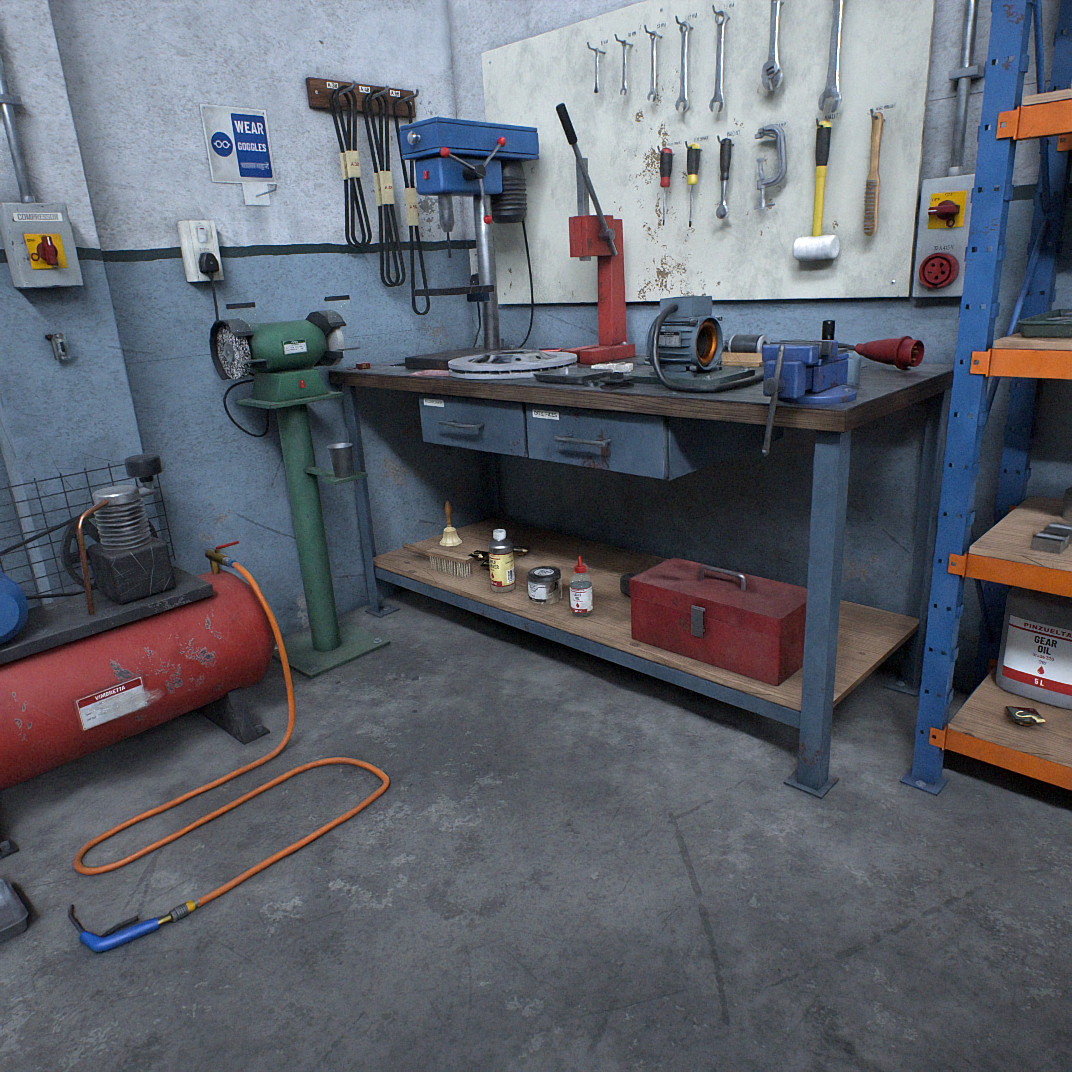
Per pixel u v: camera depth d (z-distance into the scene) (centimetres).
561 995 133.9
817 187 200.9
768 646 184.6
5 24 181.2
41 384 198.9
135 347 224.3
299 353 231.5
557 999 133.2
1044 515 176.8
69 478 207.2
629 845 167.3
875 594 227.0
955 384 155.1
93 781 200.1
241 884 162.9
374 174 262.7
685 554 269.1
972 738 171.4
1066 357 142.0
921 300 198.8
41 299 195.7
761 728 205.8
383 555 288.9
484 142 238.2
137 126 214.9
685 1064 121.2
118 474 215.6
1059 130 134.3
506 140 244.0
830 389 158.0
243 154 235.8
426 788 189.7
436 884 159.8
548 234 269.4
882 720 206.2
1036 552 156.3
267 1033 130.2
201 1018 133.6
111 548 192.1
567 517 302.5
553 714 217.9
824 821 171.0
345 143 250.3
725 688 190.8
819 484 160.3
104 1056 127.9
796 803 177.1
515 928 148.0
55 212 188.2
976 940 139.7
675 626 202.0
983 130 141.2
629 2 230.9
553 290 274.3
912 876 154.7
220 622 203.3
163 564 197.3
